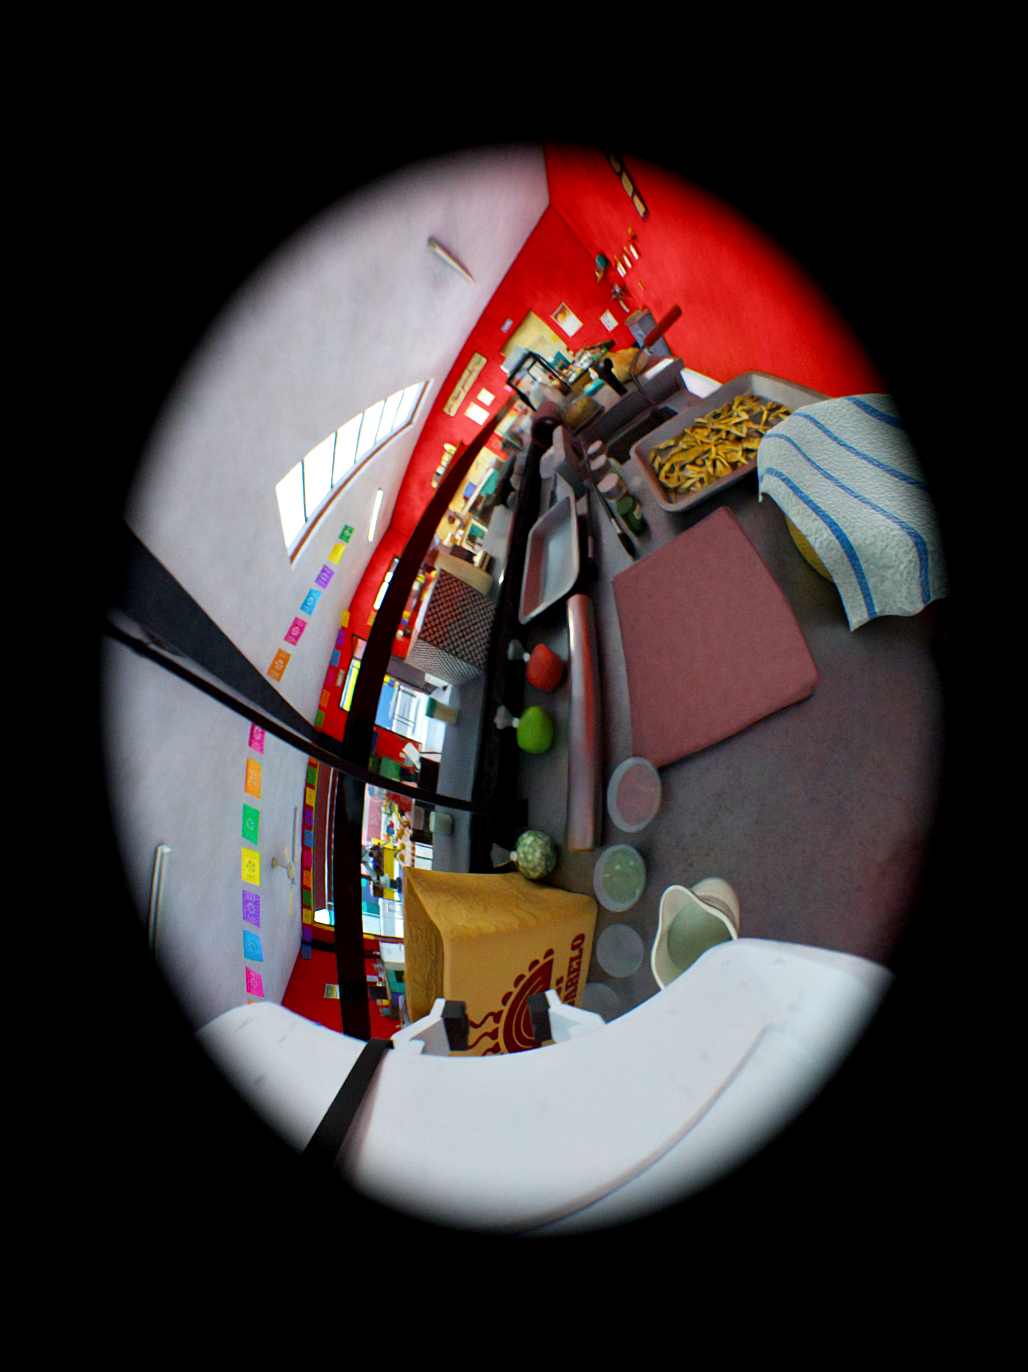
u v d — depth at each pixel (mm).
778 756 111
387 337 610
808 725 87
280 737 156
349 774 222
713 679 182
